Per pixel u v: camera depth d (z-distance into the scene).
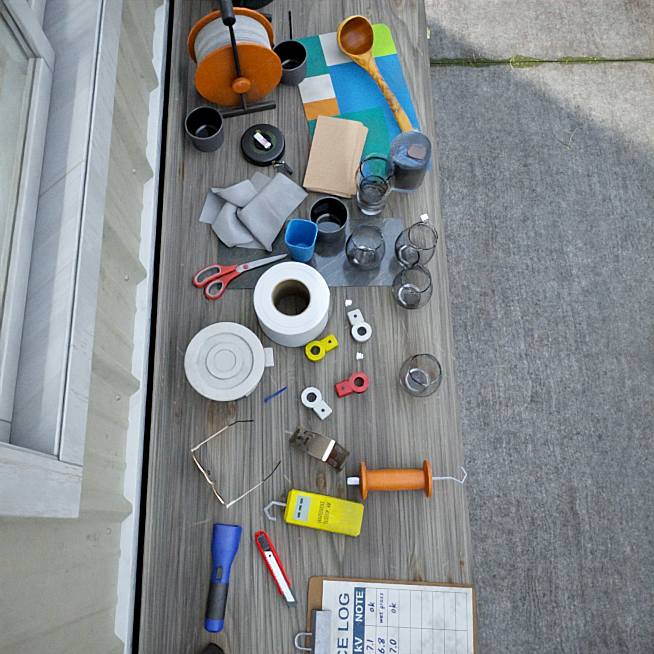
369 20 1.621
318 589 1.226
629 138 2.512
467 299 2.315
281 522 1.265
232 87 1.425
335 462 1.278
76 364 0.886
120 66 1.202
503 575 2.043
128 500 1.166
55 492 0.806
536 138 2.511
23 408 0.837
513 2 2.704
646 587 2.034
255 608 1.220
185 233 1.448
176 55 1.469
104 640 1.042
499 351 2.259
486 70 2.604
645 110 2.550
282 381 1.348
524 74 2.599
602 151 2.495
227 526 1.210
